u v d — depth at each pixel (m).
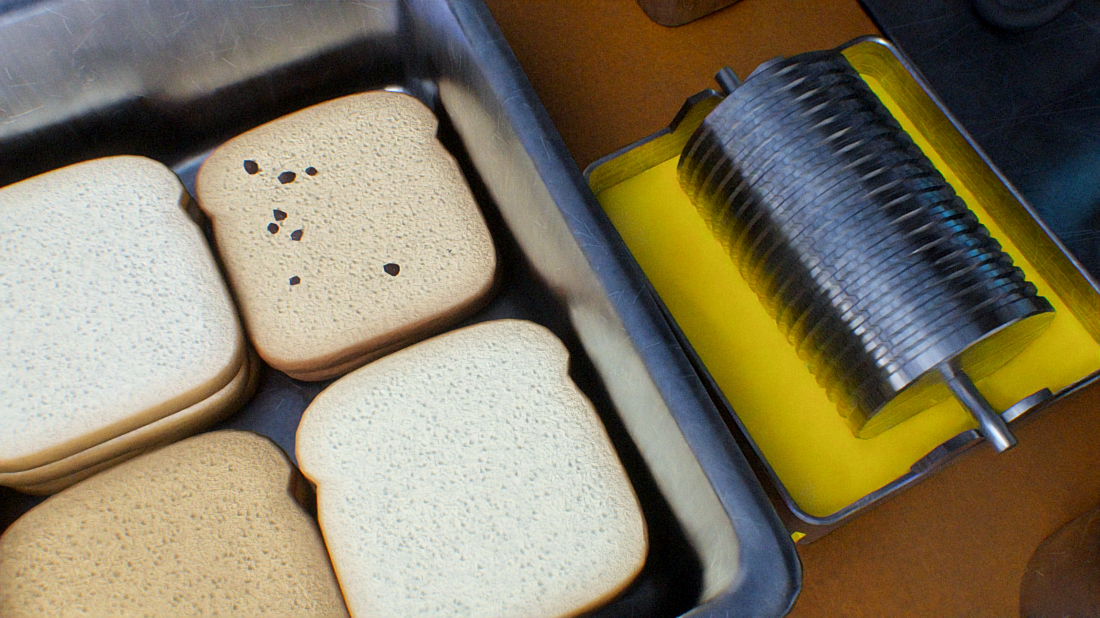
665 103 0.511
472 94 0.422
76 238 0.430
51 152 0.463
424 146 0.466
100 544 0.379
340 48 0.485
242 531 0.382
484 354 0.408
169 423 0.412
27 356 0.409
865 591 0.415
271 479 0.389
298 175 0.459
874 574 0.417
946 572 0.418
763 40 0.526
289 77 0.486
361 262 0.443
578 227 0.367
